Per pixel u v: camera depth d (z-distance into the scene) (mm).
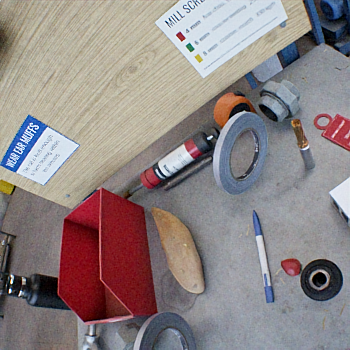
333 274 158
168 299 366
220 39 356
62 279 408
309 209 280
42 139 456
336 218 249
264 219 321
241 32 348
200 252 369
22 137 439
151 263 428
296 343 213
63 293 391
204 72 405
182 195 454
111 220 408
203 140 425
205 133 487
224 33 347
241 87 1699
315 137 314
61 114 421
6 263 4310
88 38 319
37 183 564
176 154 454
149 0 290
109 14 296
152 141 525
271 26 341
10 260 4131
